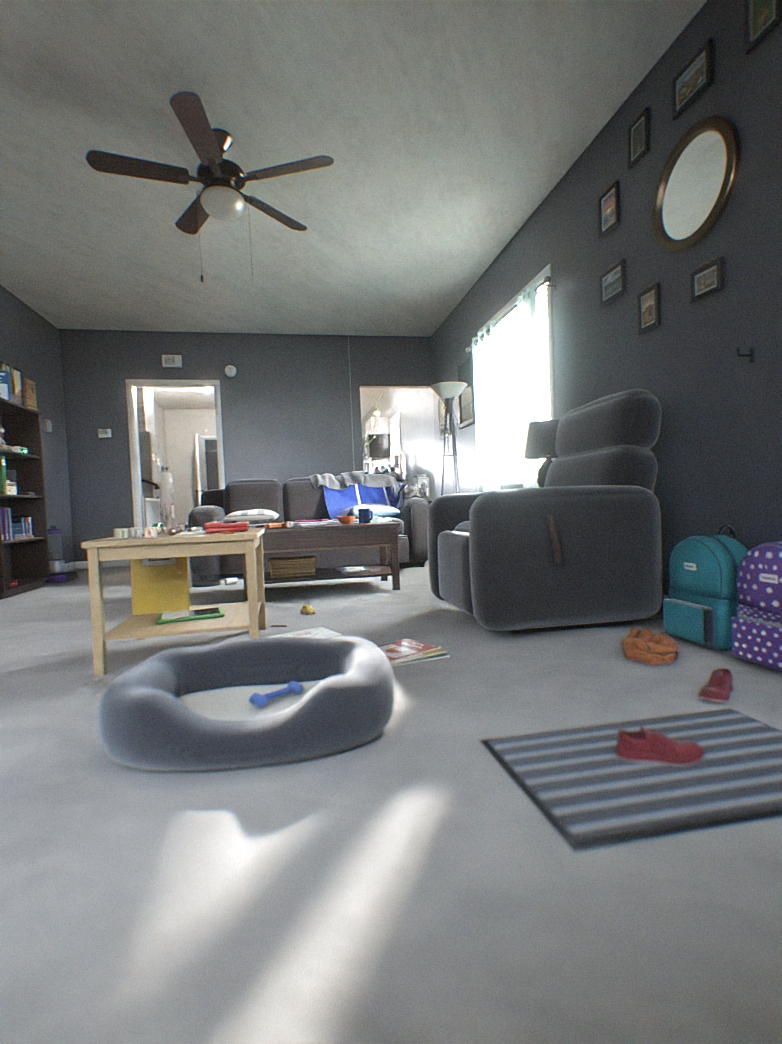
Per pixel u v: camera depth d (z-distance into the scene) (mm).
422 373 6787
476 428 4982
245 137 3042
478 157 3297
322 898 842
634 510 2314
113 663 2203
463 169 3407
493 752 1288
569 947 736
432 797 1110
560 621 2280
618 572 2300
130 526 6200
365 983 694
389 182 3510
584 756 1240
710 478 2410
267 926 792
